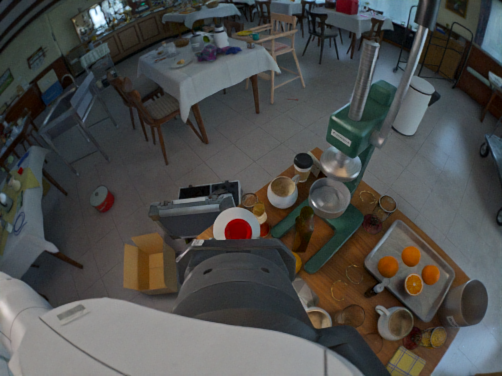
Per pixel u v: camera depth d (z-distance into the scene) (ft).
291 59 9.944
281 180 2.487
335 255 2.161
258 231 0.975
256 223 0.971
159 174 6.341
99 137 7.827
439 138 6.608
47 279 4.524
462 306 1.632
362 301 1.887
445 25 7.675
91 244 5.184
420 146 6.396
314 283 2.029
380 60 10.096
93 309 0.186
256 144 6.697
